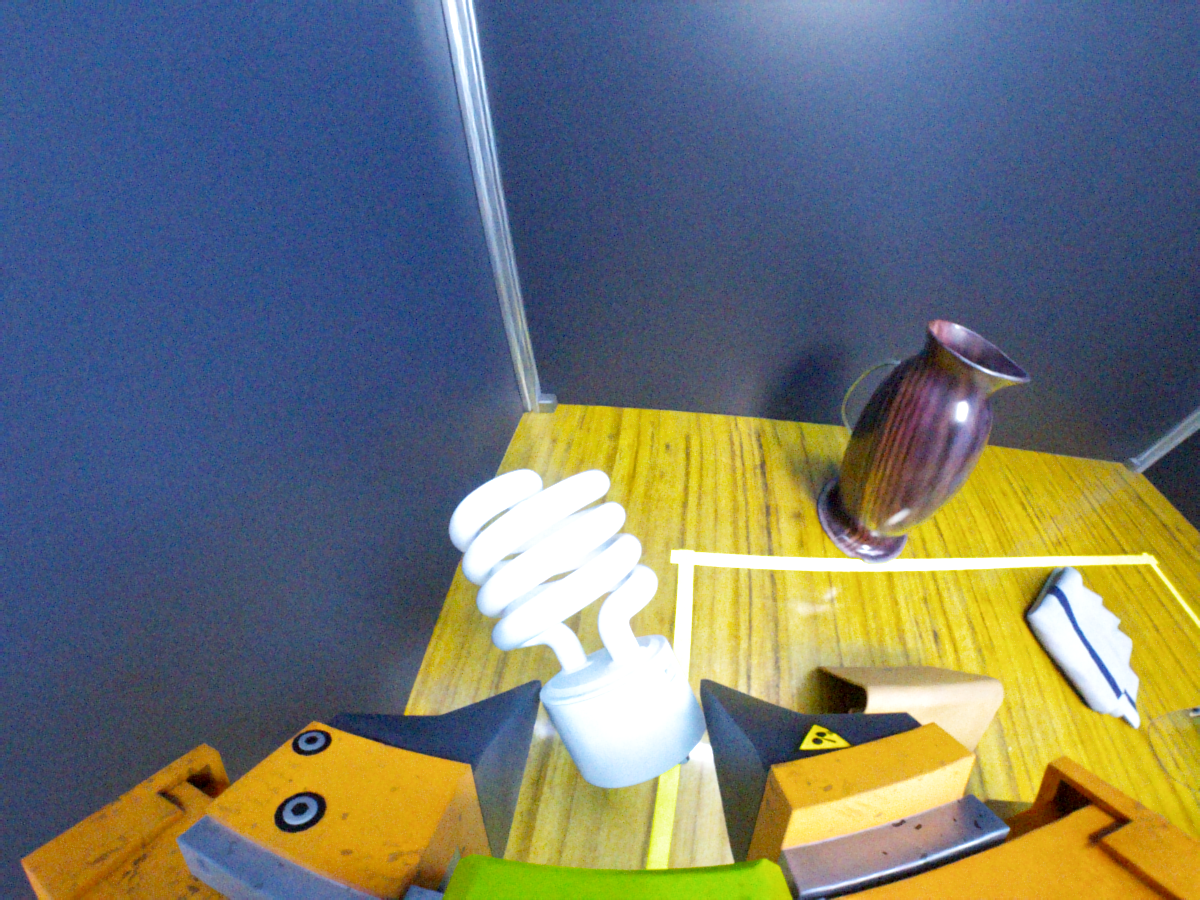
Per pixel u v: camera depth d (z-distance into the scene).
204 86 0.062
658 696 0.088
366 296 0.183
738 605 0.277
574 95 0.217
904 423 0.205
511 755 0.071
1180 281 0.132
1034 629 0.187
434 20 0.153
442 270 0.254
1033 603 0.208
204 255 0.086
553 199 0.290
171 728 0.072
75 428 0.053
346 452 0.185
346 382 0.179
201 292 0.088
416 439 0.253
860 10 0.123
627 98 0.214
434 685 0.246
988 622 0.212
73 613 0.050
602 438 0.424
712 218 0.278
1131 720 0.111
